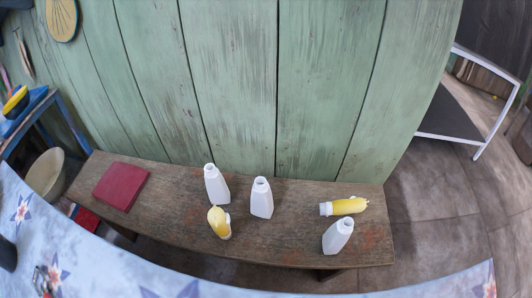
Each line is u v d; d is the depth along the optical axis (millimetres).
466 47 600
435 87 385
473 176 995
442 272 606
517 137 1079
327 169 649
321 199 547
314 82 447
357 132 527
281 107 509
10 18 267
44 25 353
